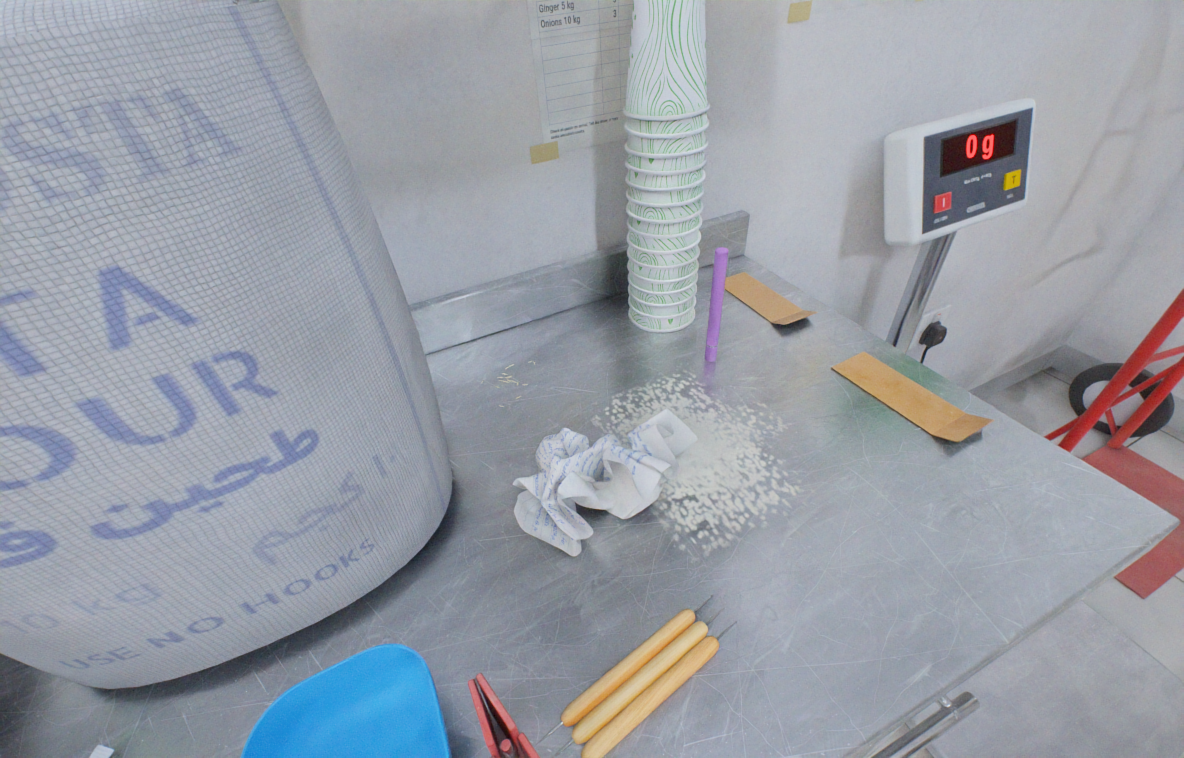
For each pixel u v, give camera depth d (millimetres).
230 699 314
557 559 371
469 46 448
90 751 298
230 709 310
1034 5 695
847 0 573
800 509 385
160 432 215
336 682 286
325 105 251
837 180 727
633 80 434
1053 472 390
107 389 197
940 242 736
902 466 407
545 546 380
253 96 199
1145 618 979
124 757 294
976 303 1115
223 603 286
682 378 514
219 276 203
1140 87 912
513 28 454
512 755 254
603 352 558
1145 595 1006
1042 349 1438
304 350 241
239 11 192
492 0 436
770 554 359
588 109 522
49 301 176
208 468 234
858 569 344
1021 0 681
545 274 588
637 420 474
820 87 625
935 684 288
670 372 523
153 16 167
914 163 635
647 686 295
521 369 548
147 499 229
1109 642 875
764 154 648
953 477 394
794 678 297
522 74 479
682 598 340
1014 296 1174
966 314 1124
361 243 262
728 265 683
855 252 837
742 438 444
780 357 526
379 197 488
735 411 470
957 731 798
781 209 714
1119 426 1282
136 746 298
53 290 175
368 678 295
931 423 437
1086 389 1322
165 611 273
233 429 231
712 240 663
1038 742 778
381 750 281
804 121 645
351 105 436
